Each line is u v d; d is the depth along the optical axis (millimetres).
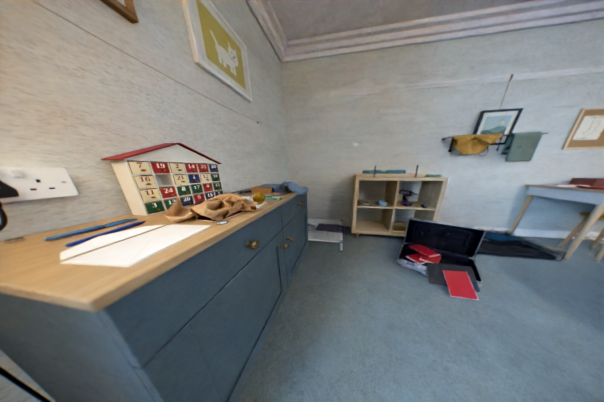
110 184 465
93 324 197
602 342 673
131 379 238
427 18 1255
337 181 1915
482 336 701
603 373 572
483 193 1679
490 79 1368
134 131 512
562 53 1257
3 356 326
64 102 382
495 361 610
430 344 671
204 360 333
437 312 819
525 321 767
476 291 957
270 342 684
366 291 964
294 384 550
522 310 827
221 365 385
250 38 1091
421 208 1453
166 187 553
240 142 1041
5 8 312
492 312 817
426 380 557
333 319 786
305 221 1222
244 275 448
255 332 543
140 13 512
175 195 547
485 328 736
